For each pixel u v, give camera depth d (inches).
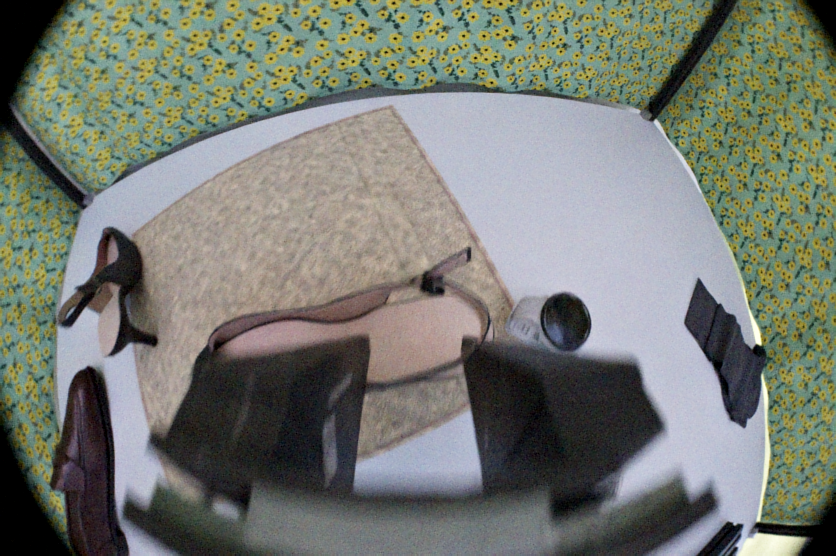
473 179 11.88
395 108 13.05
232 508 6.02
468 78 14.55
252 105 11.72
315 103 14.42
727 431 8.37
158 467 5.79
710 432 8.39
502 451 2.63
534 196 11.92
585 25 10.58
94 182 8.97
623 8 8.88
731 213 12.28
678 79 12.40
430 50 11.95
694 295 11.04
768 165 8.20
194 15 5.56
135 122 8.28
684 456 7.98
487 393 3.42
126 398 6.49
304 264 9.59
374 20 9.90
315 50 10.53
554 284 10.45
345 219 10.40
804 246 6.62
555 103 15.21
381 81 13.57
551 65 13.65
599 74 14.05
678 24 8.87
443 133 12.81
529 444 2.02
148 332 7.69
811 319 6.20
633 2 8.30
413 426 8.04
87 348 6.57
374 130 12.30
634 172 13.77
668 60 12.05
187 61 7.46
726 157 11.65
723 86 9.53
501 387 2.87
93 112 5.71
